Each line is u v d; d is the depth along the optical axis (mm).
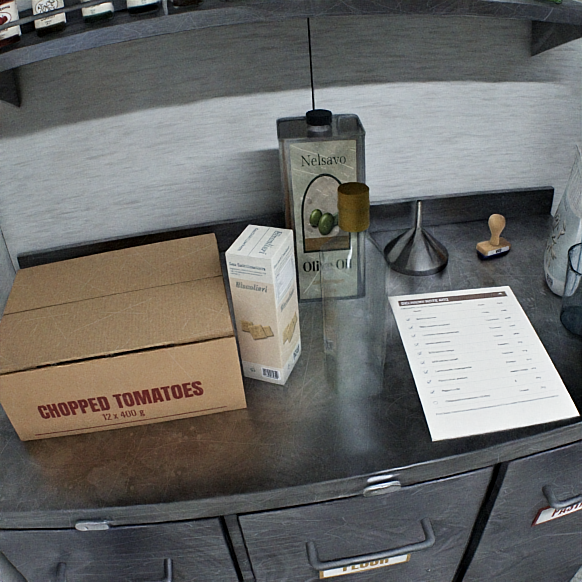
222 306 707
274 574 764
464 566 889
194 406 725
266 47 864
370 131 978
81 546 665
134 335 671
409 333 838
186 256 807
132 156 939
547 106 986
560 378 734
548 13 665
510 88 957
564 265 847
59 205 966
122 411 706
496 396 721
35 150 897
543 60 928
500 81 947
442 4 650
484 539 812
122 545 671
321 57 887
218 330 670
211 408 732
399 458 659
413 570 831
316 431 704
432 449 665
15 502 620
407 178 1043
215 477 654
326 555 749
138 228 1021
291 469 659
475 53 910
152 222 1019
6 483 644
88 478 655
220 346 676
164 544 678
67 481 651
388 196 1060
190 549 692
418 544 697
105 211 990
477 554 843
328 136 756
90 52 818
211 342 670
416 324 853
